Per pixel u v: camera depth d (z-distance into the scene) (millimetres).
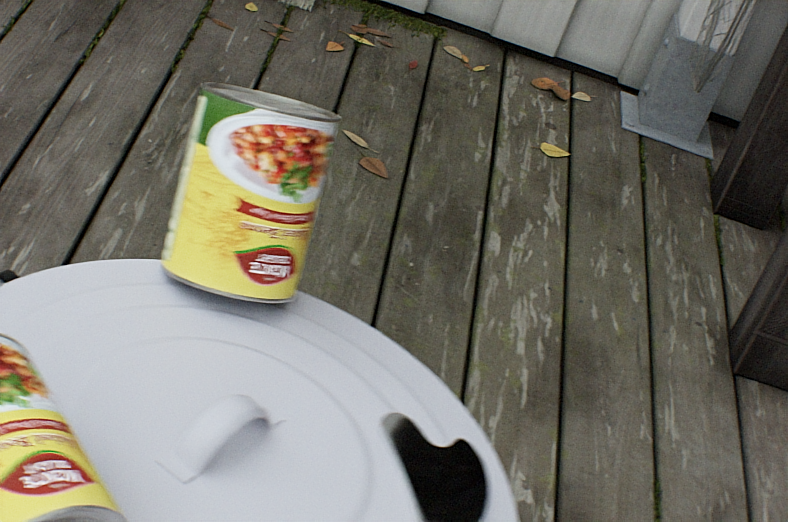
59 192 1814
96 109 1990
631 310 1992
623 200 2230
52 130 1918
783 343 1906
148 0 2285
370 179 2058
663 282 2076
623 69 2514
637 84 2522
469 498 730
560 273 2013
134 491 658
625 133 2413
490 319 1877
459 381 1756
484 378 1776
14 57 2035
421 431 756
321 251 1884
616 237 2135
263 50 2265
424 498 716
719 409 1870
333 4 2468
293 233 786
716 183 2316
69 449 584
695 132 2444
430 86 2335
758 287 1946
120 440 681
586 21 2494
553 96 2441
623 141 2387
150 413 702
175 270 787
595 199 2206
